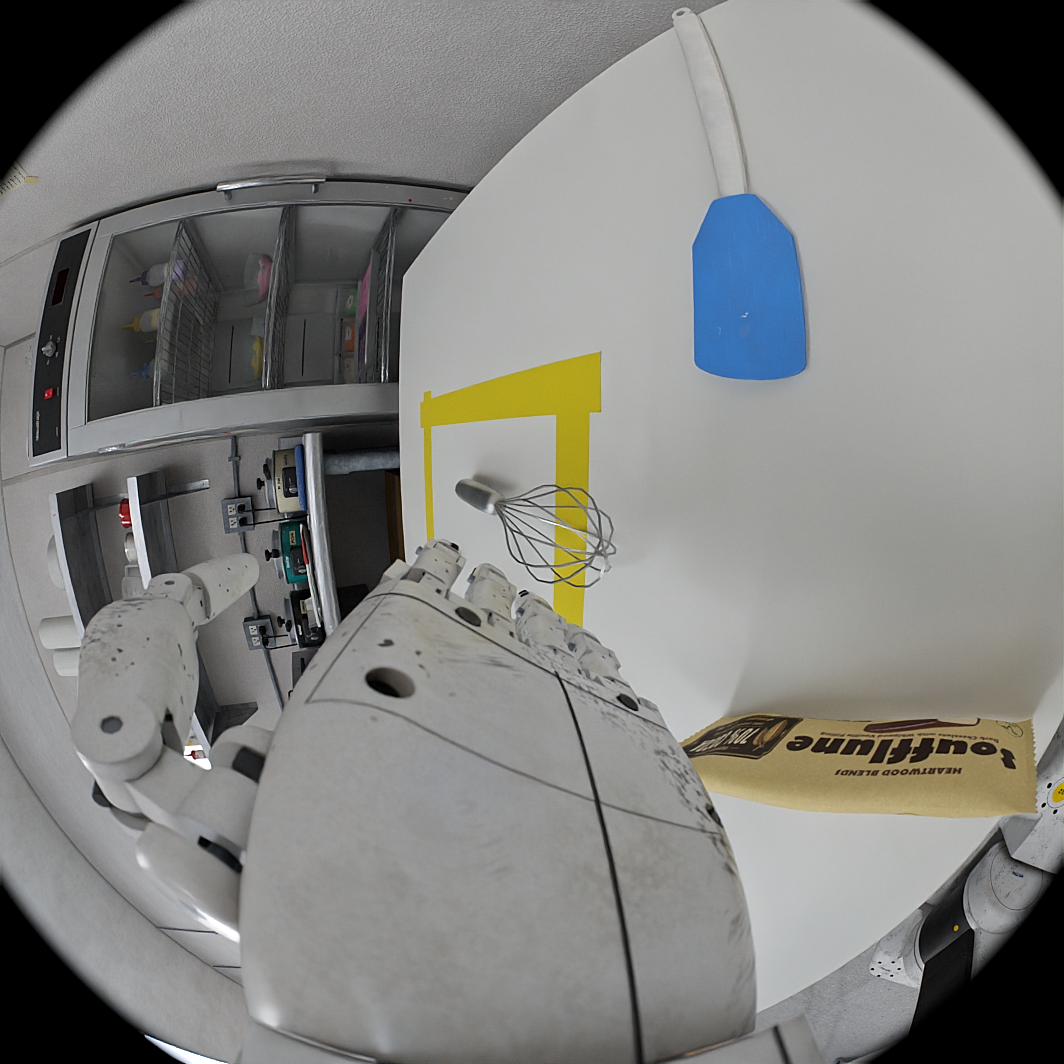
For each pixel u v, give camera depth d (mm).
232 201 500
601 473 251
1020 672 53
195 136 287
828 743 101
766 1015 531
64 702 840
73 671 762
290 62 217
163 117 187
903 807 56
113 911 644
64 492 720
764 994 109
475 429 408
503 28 241
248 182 465
